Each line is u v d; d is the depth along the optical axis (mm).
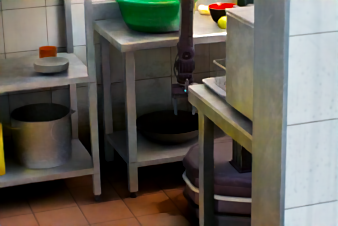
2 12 4061
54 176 3914
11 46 4121
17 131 3940
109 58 4221
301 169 2020
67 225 3792
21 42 4132
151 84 4414
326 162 2037
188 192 3821
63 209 3942
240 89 2453
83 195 4079
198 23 4103
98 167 3970
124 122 4426
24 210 3938
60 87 4260
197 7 4342
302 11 1900
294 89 1951
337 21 1936
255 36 2041
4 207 3971
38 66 3837
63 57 3947
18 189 4154
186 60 3649
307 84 1958
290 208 2041
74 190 4134
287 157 1997
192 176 3694
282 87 1939
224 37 3926
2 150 3848
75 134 4309
